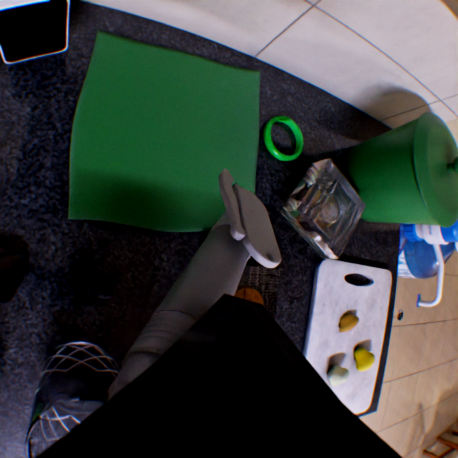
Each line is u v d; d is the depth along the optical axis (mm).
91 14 325
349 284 498
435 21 282
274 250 110
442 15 269
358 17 313
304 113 475
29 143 300
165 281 371
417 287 2080
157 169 364
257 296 372
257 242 105
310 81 478
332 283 480
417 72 390
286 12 329
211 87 397
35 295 302
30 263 301
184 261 382
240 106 416
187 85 381
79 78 323
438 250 698
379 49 363
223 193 117
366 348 521
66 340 316
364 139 543
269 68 447
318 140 487
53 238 313
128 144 348
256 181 431
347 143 519
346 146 518
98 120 330
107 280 339
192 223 382
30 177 301
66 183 320
